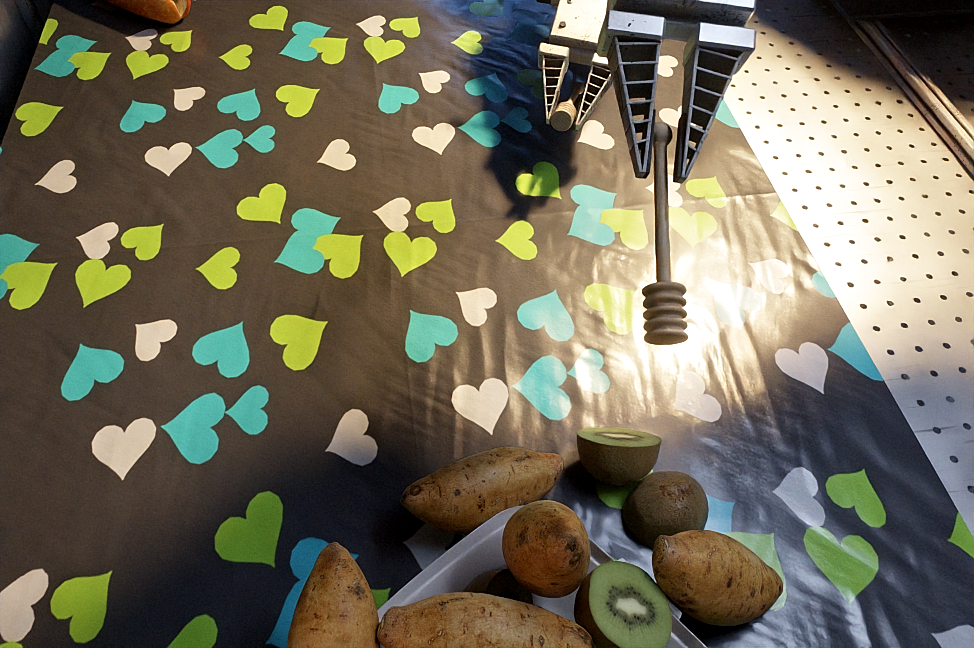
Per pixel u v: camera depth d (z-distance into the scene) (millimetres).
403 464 570
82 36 907
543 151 798
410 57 898
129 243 702
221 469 563
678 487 524
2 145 782
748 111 852
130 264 686
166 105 829
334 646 393
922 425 604
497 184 765
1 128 1154
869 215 752
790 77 894
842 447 589
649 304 357
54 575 512
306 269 688
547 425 594
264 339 638
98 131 799
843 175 788
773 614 509
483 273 690
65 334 636
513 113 837
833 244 726
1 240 700
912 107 864
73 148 782
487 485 503
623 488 562
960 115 823
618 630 428
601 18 738
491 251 707
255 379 613
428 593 477
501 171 777
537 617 416
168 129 804
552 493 558
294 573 517
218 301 662
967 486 572
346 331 645
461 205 744
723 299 678
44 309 652
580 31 735
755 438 592
